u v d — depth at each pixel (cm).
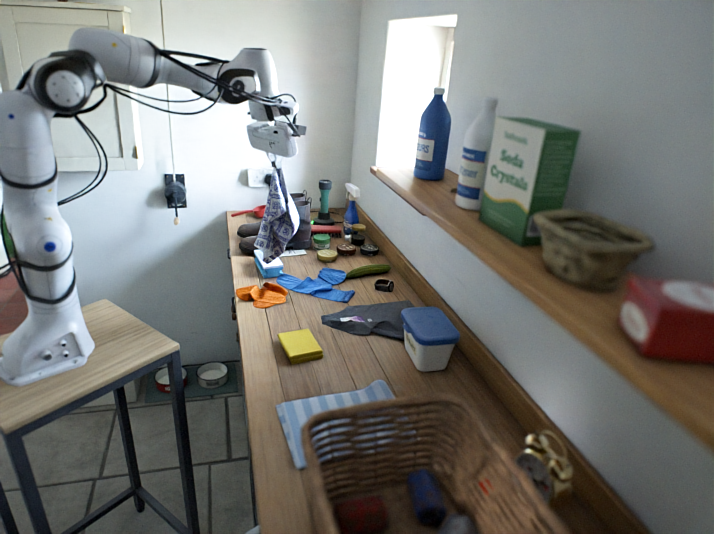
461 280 141.3
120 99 193.0
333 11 216.3
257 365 126.8
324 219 226.6
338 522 80.5
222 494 194.6
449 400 89.1
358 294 167.0
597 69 86.6
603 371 89.3
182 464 145.5
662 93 74.0
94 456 207.3
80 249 229.8
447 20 158.8
